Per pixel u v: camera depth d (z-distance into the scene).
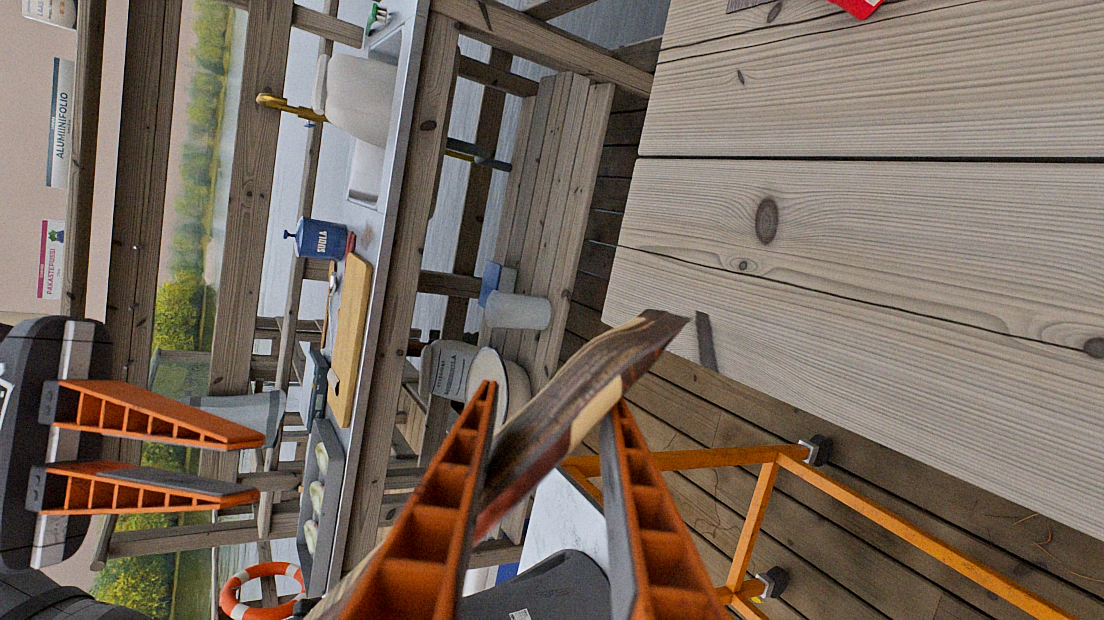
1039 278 0.352
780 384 0.499
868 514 1.008
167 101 1.535
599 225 2.125
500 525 1.953
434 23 1.347
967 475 0.375
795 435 1.366
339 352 1.562
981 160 0.397
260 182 1.691
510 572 2.065
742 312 0.540
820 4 0.499
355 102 1.447
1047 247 0.350
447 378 2.047
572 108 1.789
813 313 0.478
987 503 1.032
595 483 2.008
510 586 0.730
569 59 1.534
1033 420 0.348
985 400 0.370
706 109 0.604
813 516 1.310
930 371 0.399
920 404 0.402
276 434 1.806
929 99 0.415
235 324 1.748
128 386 0.266
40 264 1.433
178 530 2.197
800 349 0.485
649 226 0.665
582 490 0.817
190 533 2.194
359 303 1.416
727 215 0.566
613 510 0.141
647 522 0.140
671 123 0.648
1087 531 0.324
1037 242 0.354
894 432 0.415
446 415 2.414
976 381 0.375
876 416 0.427
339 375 1.536
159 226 1.592
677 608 0.110
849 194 0.460
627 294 0.688
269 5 1.599
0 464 0.250
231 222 1.677
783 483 1.382
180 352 4.088
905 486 1.150
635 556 0.117
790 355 0.493
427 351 2.014
